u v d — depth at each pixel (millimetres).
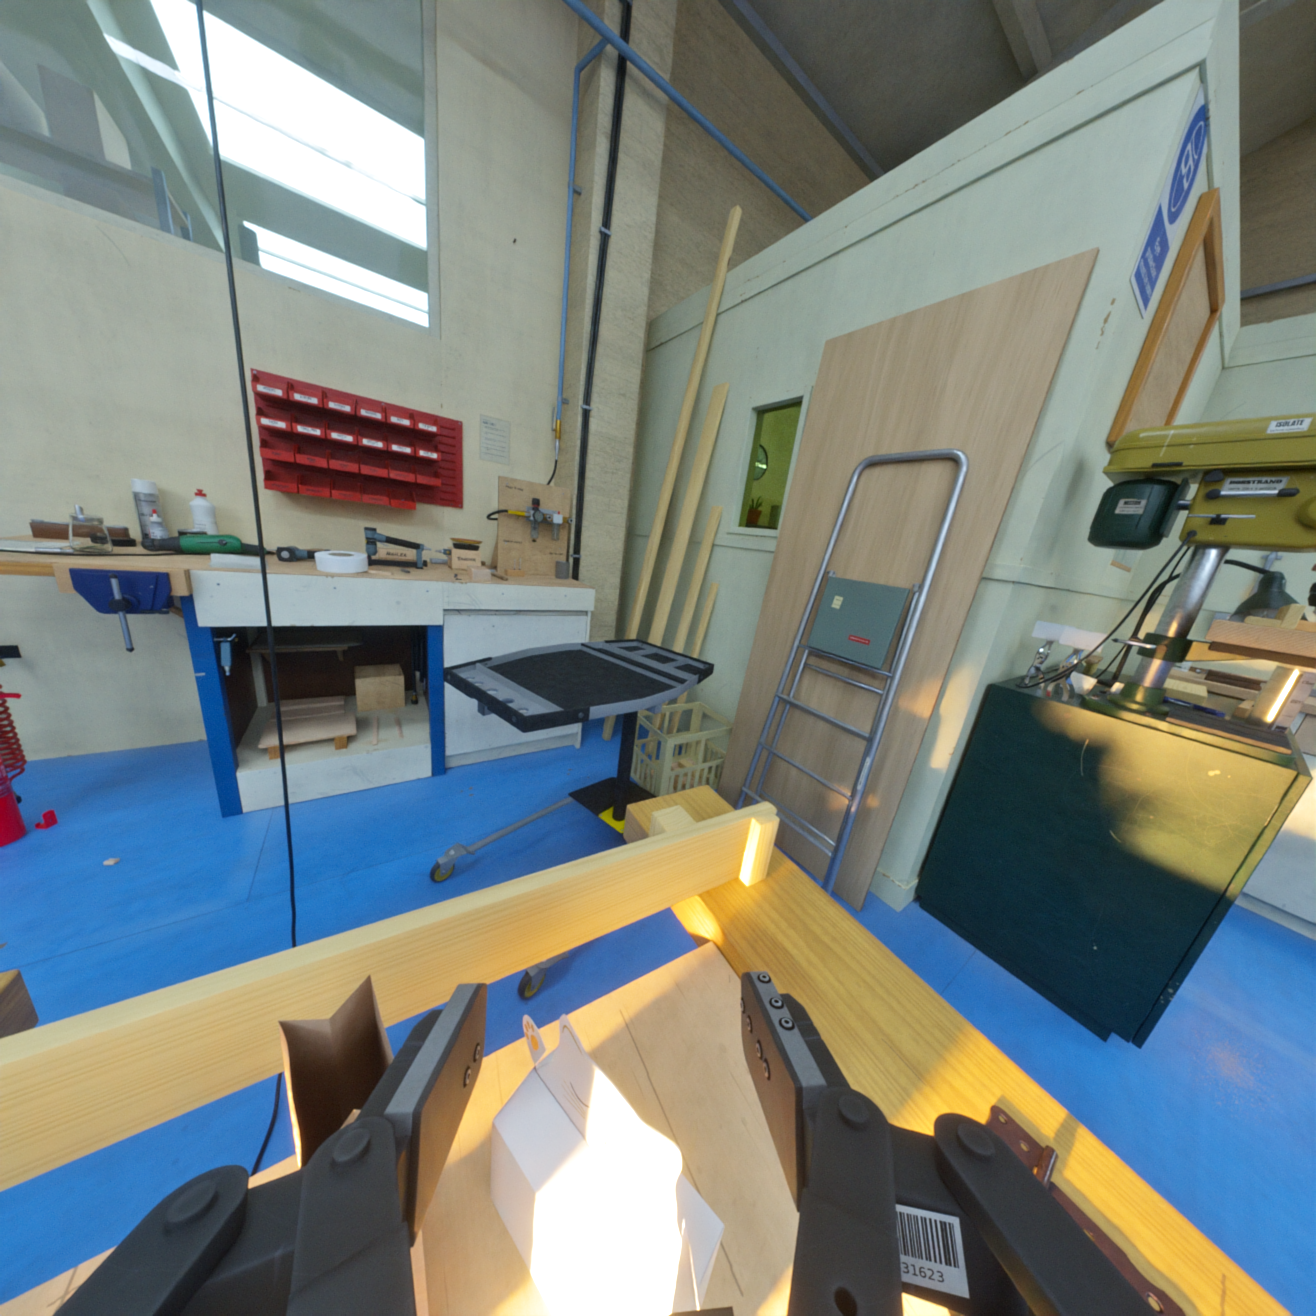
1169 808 1007
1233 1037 1189
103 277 1420
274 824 1490
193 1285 54
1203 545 1016
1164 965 1028
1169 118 904
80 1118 299
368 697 2016
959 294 1216
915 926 1421
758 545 1898
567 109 1991
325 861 1367
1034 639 1463
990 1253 63
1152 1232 340
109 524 1582
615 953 1193
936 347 1264
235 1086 348
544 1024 1001
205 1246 56
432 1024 100
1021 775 1236
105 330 1453
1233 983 1365
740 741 1900
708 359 2111
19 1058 272
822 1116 74
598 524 2384
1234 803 930
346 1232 57
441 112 1757
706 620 2161
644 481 2646
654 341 2477
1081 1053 1094
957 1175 66
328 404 1691
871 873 1411
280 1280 59
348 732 1717
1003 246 1143
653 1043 448
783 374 1749
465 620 1755
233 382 1652
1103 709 1115
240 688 1699
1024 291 1097
